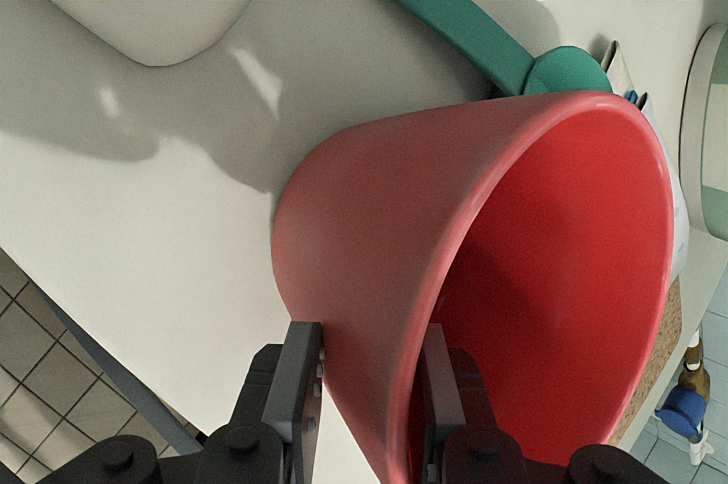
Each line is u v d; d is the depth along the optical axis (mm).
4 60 114
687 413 816
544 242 169
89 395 844
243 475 66
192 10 114
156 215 148
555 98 92
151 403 705
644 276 143
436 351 100
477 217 190
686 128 321
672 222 131
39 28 118
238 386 175
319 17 162
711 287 444
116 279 144
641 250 141
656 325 141
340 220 115
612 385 145
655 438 1275
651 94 293
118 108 135
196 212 154
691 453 1016
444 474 68
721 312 752
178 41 117
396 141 118
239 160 158
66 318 614
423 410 84
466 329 185
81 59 126
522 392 159
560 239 163
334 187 127
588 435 141
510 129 88
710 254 421
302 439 81
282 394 86
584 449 70
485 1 200
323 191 132
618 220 143
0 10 111
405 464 89
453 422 79
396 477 89
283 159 167
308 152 171
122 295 146
